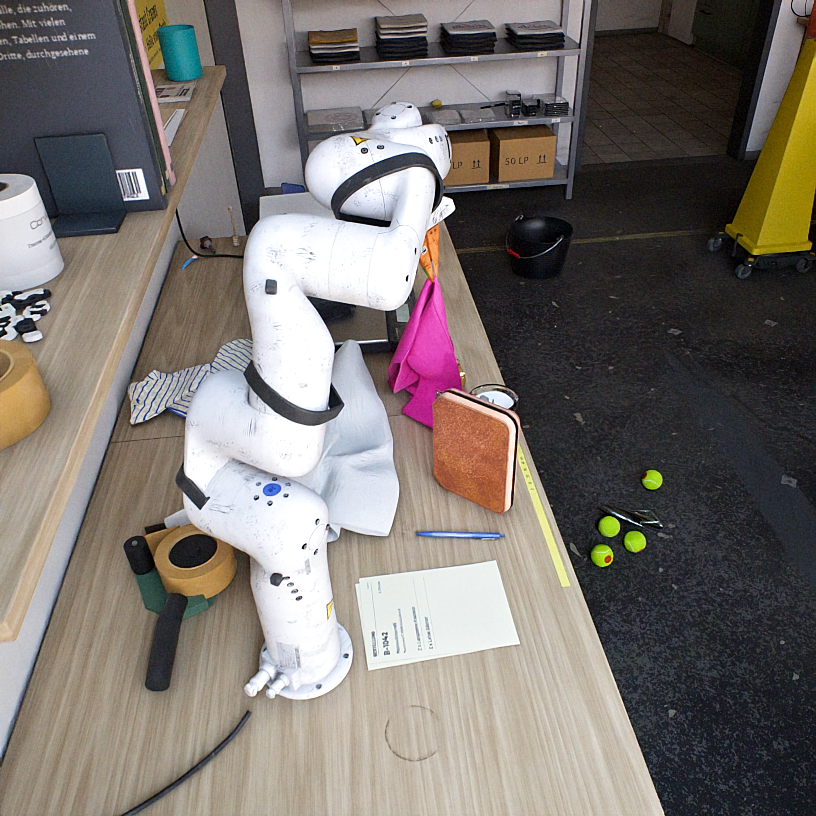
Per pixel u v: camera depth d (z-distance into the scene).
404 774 0.868
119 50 0.905
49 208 1.012
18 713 0.967
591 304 3.526
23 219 0.817
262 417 0.753
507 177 4.493
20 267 0.836
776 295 3.527
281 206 1.873
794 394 2.902
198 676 0.982
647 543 2.317
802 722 1.832
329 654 0.947
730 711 1.863
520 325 3.397
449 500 1.229
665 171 4.895
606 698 0.935
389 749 0.893
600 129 5.666
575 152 4.403
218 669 0.990
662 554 2.279
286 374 0.732
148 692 0.966
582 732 0.900
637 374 3.051
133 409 1.428
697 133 5.496
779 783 1.717
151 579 1.115
